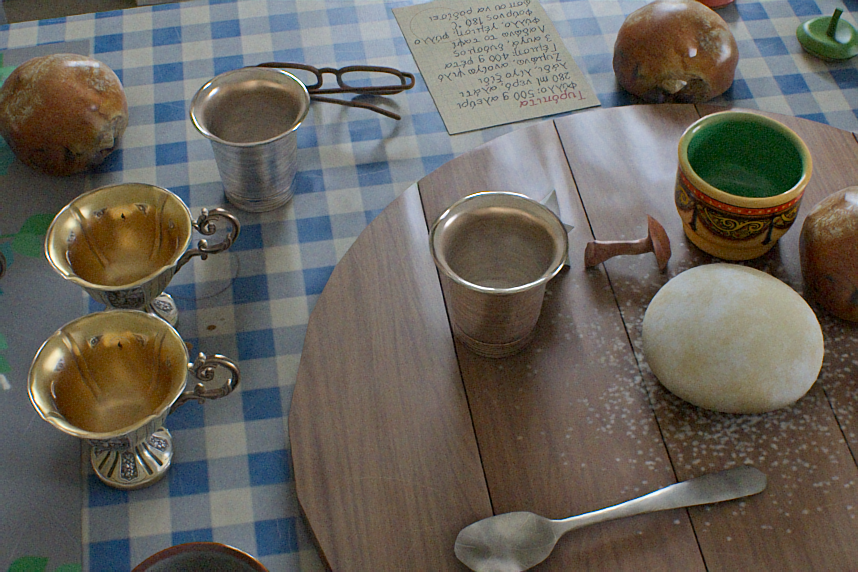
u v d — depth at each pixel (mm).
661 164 966
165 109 1045
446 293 882
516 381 832
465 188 950
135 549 775
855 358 843
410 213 933
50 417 738
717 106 1011
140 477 800
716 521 762
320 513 767
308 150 1011
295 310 902
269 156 922
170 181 989
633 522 762
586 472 786
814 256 858
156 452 808
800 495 773
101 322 787
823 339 854
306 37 1106
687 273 835
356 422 812
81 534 782
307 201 973
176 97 1055
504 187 950
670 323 806
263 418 841
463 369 839
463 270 853
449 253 826
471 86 1059
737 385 779
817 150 977
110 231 871
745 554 746
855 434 802
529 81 1064
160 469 806
